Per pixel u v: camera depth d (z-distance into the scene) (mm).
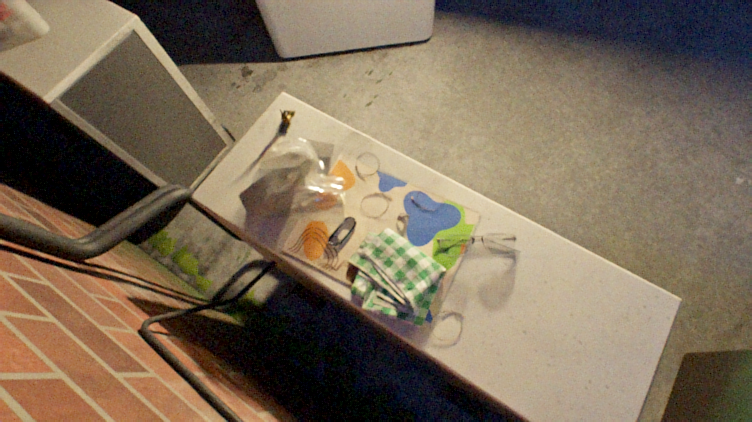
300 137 810
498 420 1189
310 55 1806
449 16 1845
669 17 1757
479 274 676
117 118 1077
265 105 1711
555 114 1597
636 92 1614
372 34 1701
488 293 663
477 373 616
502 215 715
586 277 663
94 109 1012
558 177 1488
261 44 1853
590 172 1487
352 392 1242
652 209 1415
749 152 1477
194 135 1340
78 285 653
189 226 1508
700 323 1257
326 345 1304
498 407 691
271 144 808
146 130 1170
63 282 621
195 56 1850
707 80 1614
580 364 612
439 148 1571
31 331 420
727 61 1644
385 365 1269
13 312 433
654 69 1652
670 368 1213
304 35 1667
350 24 1641
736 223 1376
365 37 1712
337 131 810
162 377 525
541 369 612
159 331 701
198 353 727
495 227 707
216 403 534
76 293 612
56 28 985
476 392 693
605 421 580
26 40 975
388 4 1571
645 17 1766
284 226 735
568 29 1767
